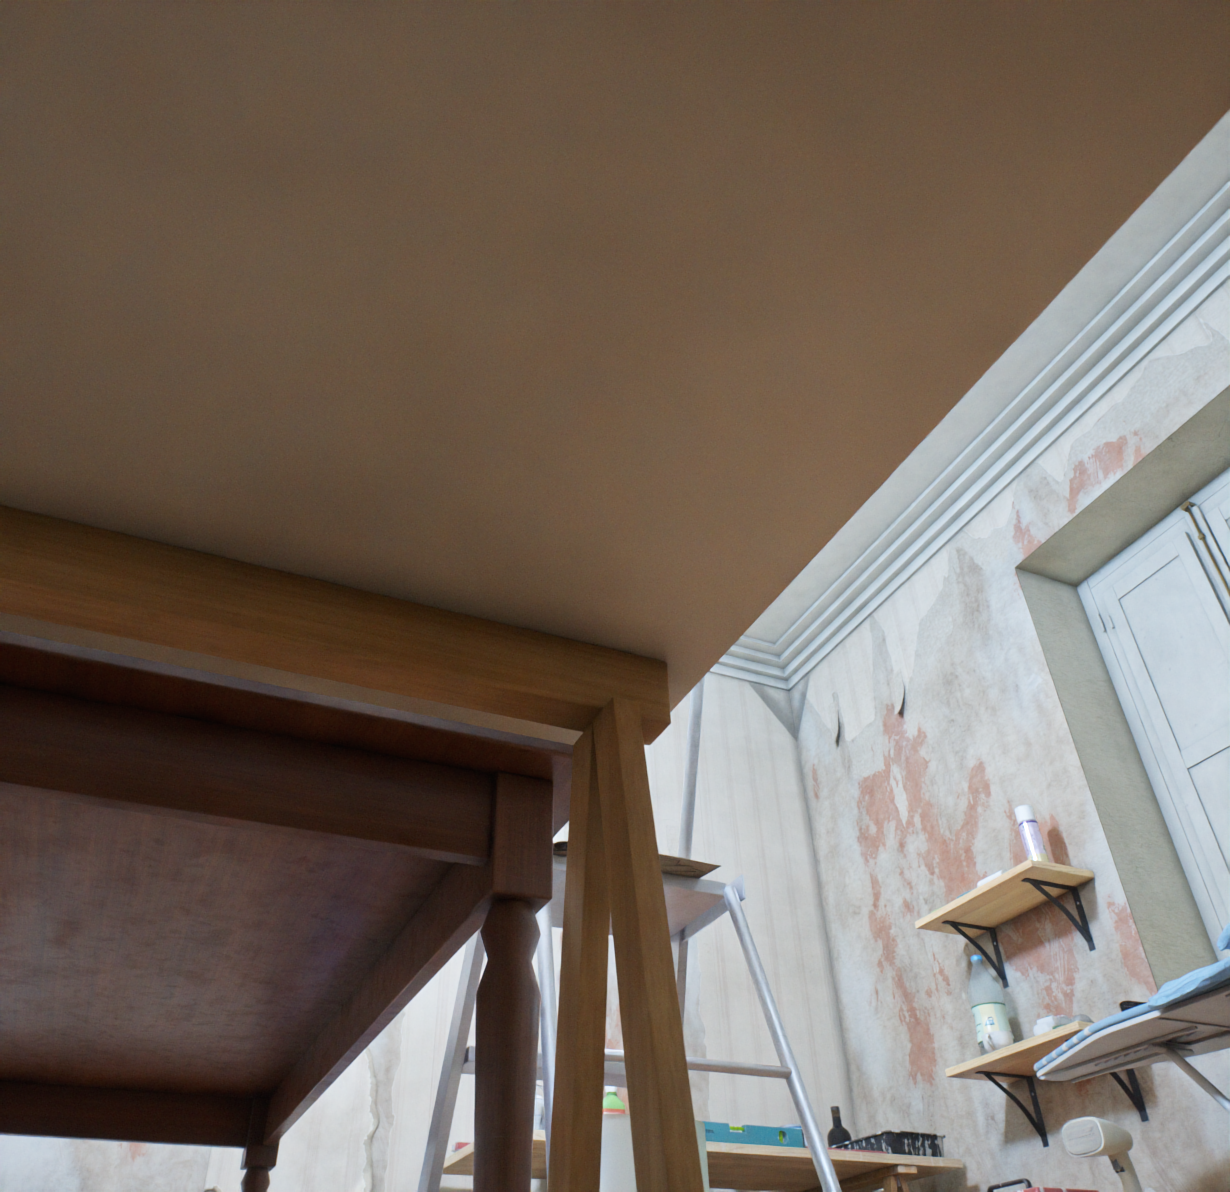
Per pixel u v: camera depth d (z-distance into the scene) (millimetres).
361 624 764
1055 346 3479
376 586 780
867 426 660
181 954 1405
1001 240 555
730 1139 2928
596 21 463
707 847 4213
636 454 676
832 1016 3999
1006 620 3669
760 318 592
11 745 848
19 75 477
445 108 493
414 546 744
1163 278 3237
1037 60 480
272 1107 2000
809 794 4557
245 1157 1982
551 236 548
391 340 600
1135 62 481
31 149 505
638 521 727
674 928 1791
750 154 514
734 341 605
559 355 610
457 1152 2936
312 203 530
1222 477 3320
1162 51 478
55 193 523
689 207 536
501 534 736
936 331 601
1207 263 3157
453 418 648
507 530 732
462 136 504
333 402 636
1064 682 3421
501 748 977
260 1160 1987
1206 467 3307
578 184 525
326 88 484
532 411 645
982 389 3623
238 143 504
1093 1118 2378
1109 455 3403
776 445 671
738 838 4302
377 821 939
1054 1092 3023
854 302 584
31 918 1292
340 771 952
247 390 627
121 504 704
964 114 499
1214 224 3102
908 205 537
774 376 626
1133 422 3341
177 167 514
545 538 740
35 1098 1923
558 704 804
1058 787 3275
